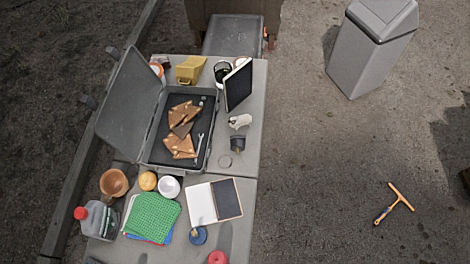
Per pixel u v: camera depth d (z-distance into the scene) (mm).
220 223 890
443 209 1543
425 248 1440
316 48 2281
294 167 1762
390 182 1663
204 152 989
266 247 1527
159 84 1093
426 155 1735
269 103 2019
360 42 1599
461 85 2019
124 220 906
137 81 958
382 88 2039
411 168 1697
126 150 894
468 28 2365
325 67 2169
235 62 1138
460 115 1876
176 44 2398
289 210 1627
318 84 2085
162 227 864
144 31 2449
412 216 1541
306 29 2410
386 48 1535
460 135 1792
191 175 980
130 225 869
